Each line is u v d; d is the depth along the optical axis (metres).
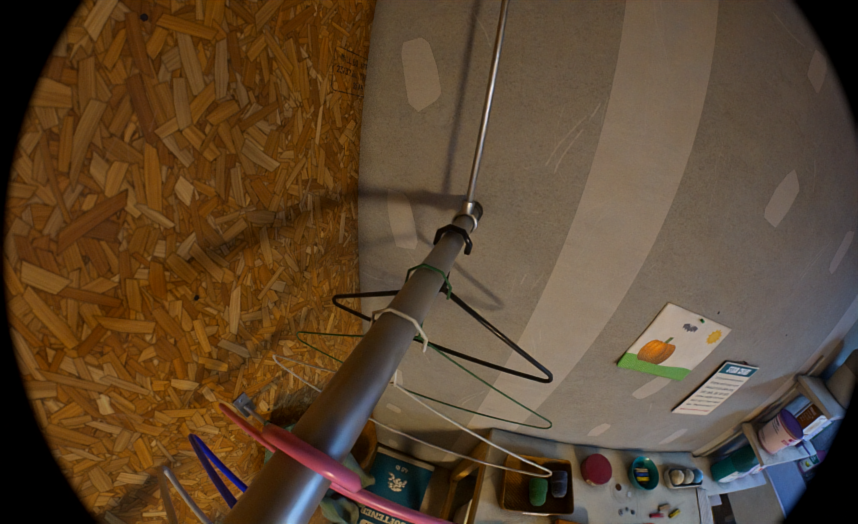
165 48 0.088
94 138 0.064
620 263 0.383
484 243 0.458
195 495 0.155
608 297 0.419
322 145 0.347
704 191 0.272
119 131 0.083
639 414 0.532
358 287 0.616
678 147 0.265
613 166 0.322
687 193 0.287
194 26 0.101
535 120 0.335
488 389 0.656
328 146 0.362
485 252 0.465
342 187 0.437
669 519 0.334
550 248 0.420
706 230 0.294
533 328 0.508
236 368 0.266
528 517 0.460
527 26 0.268
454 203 0.441
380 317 0.140
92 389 0.069
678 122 0.248
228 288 0.243
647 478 0.493
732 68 0.162
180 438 0.159
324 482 0.059
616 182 0.330
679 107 0.237
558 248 0.414
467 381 0.666
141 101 0.091
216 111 0.166
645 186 0.314
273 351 0.344
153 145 0.117
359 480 0.065
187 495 0.093
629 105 0.271
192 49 0.112
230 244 0.236
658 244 0.343
